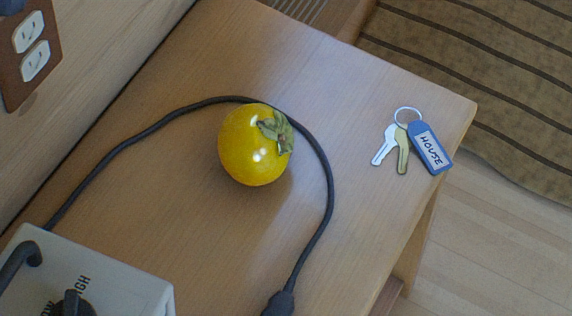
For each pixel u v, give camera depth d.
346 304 0.950
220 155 0.984
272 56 1.121
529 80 1.674
